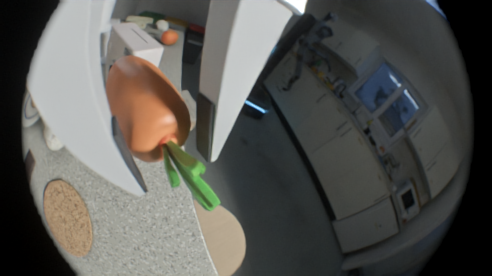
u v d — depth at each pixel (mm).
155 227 115
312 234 1091
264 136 1703
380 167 991
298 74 1287
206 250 130
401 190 795
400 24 688
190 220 148
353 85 1764
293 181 1475
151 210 126
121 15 692
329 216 1396
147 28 382
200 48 1648
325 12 1843
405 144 1057
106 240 60
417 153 762
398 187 915
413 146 839
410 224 544
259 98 1692
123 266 51
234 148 1306
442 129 427
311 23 1071
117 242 70
